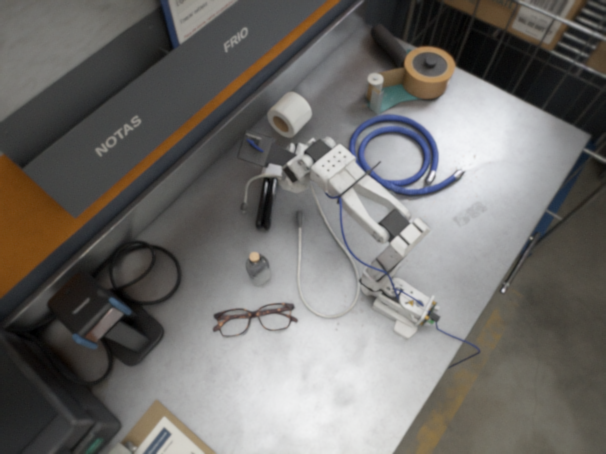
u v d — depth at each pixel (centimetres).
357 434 63.5
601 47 93.0
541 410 145.6
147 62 60.4
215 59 68.0
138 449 63.0
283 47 85.8
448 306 71.8
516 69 184.0
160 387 67.3
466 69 200.7
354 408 65.1
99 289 56.2
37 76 49.0
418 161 85.2
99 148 59.3
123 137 61.8
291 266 75.9
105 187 64.6
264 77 86.6
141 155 67.0
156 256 77.5
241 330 71.0
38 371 56.6
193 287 74.6
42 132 53.4
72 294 55.9
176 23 57.3
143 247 77.9
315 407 65.3
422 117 90.3
